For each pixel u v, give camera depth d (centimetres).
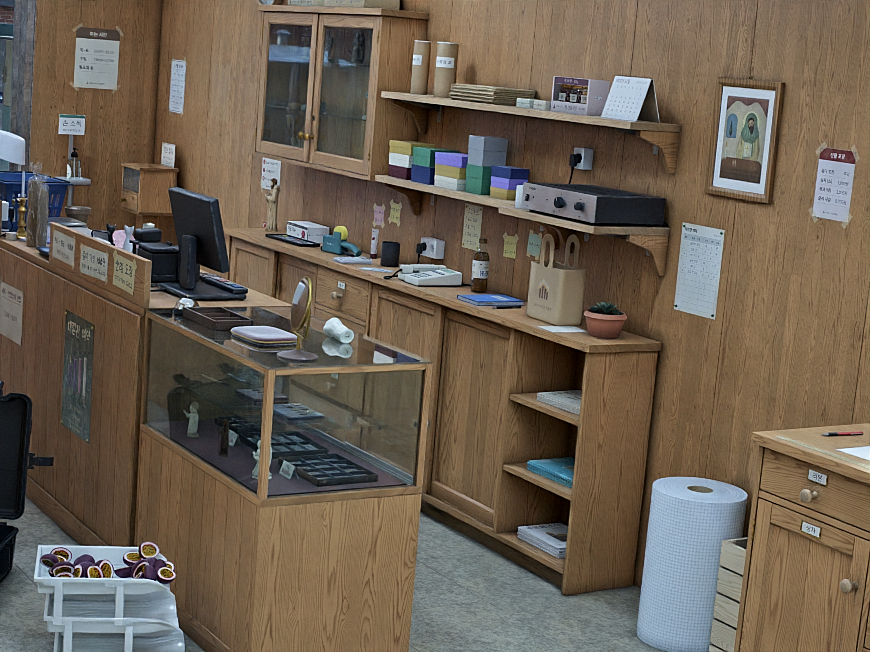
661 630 494.8
